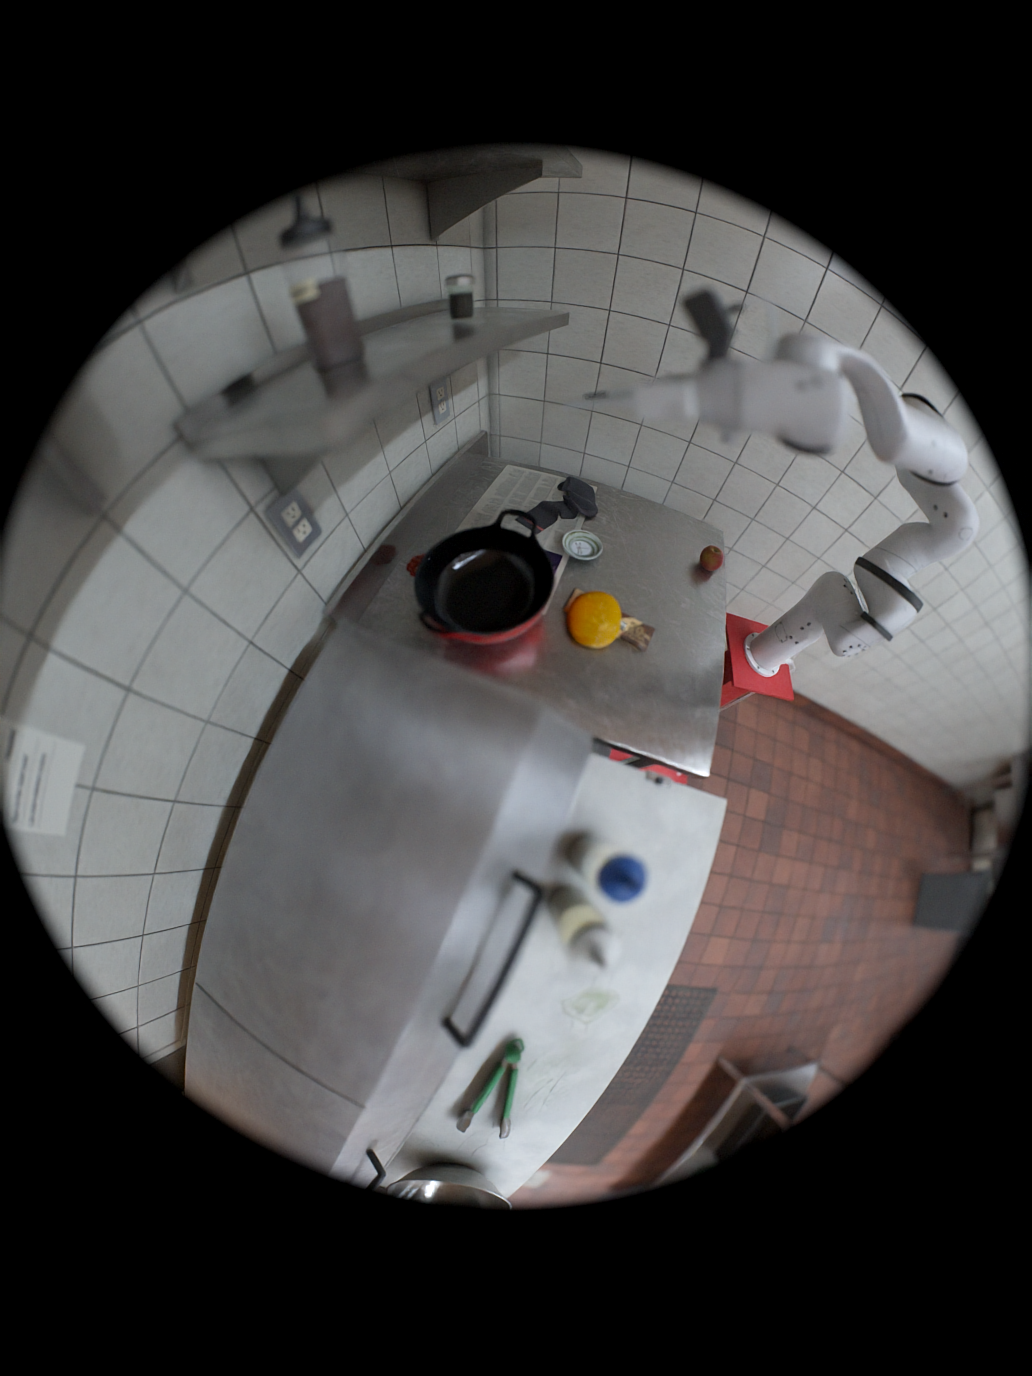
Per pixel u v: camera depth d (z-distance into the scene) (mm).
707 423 216
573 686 553
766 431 181
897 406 98
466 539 600
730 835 1222
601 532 706
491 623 591
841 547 655
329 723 333
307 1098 126
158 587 235
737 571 992
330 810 295
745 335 351
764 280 207
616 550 683
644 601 628
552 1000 336
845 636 373
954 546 152
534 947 375
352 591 549
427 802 303
